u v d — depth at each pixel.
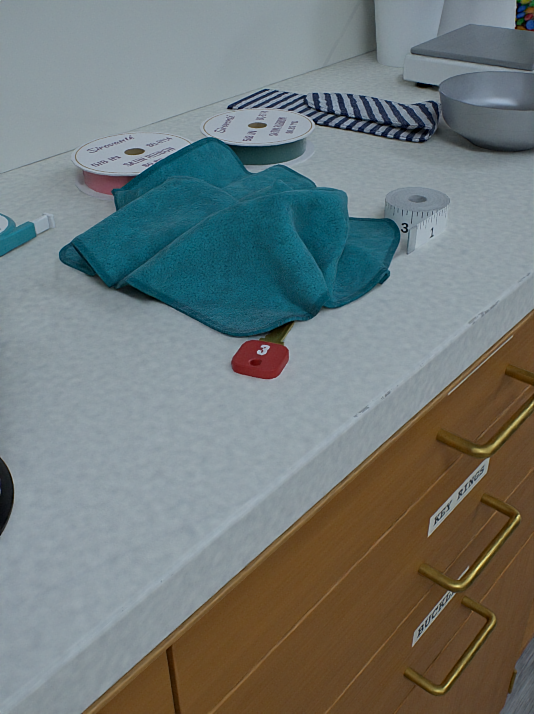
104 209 0.524
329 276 0.410
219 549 0.286
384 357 0.373
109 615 0.253
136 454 0.317
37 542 0.279
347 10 0.823
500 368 0.554
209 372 0.365
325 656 0.494
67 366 0.370
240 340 0.387
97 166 0.537
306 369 0.366
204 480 0.304
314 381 0.358
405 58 0.745
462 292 0.424
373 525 0.476
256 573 0.381
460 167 0.579
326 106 0.687
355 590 0.493
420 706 0.733
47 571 0.268
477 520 0.652
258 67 0.751
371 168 0.580
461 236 0.482
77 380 0.361
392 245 0.468
